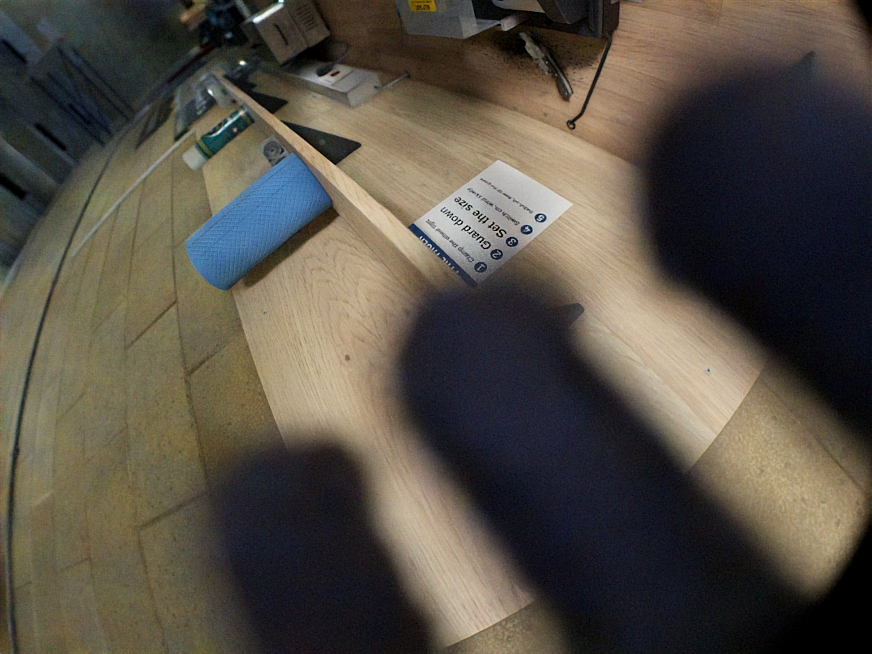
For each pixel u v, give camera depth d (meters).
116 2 8.063
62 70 8.503
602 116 0.349
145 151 1.922
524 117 0.488
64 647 0.291
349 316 0.432
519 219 0.393
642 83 0.262
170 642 0.270
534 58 0.369
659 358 0.239
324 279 0.486
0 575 0.475
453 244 0.419
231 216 0.437
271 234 0.449
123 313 0.791
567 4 0.209
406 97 0.679
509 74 0.450
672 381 0.222
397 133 0.612
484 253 0.392
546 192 0.395
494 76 0.484
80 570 0.392
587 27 0.238
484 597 0.200
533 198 0.400
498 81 0.485
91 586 0.363
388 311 0.410
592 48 0.288
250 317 0.514
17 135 6.616
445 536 0.247
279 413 0.397
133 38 9.314
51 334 1.074
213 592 0.304
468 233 0.418
